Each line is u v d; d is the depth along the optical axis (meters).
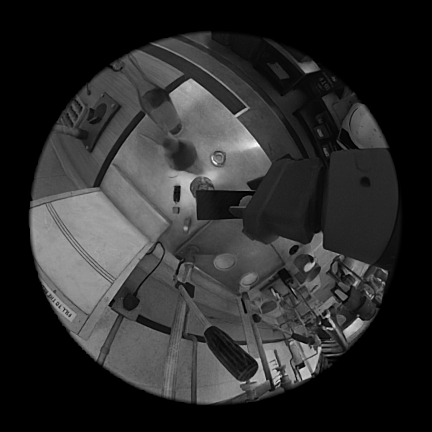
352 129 0.067
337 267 2.199
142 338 0.191
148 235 0.400
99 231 0.235
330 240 0.051
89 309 0.099
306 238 0.077
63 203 0.149
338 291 0.243
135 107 0.243
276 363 0.364
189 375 0.157
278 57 0.486
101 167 0.308
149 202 0.367
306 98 0.786
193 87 0.242
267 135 1.024
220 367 0.236
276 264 0.547
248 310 0.421
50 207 0.106
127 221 0.363
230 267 0.424
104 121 0.222
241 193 0.181
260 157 0.357
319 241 1.681
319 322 2.447
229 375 0.210
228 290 0.559
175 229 0.432
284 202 0.083
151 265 0.412
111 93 0.185
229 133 0.321
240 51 0.475
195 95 0.257
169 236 0.441
